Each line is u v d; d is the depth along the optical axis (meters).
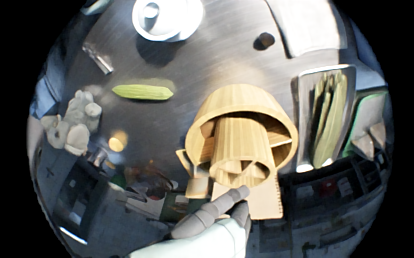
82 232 1.399
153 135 0.432
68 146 0.251
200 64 0.253
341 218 1.313
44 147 1.001
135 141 0.472
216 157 0.218
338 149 0.348
